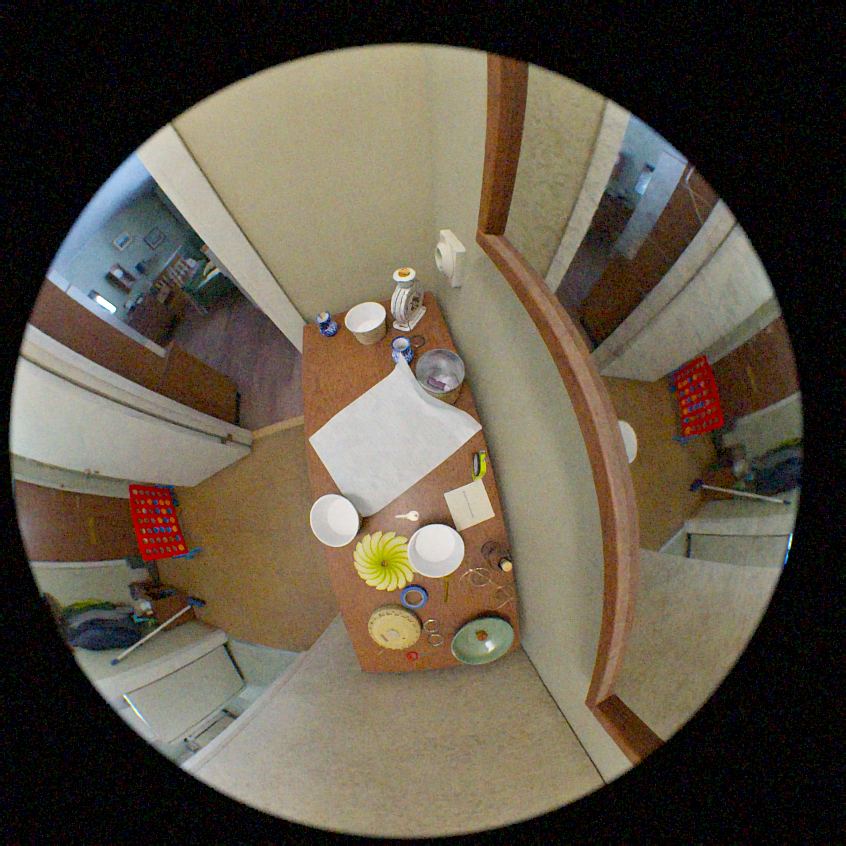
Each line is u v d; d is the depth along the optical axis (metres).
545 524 0.249
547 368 0.188
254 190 0.153
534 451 0.257
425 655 0.330
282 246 0.296
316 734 0.135
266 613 1.091
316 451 0.445
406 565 0.376
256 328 1.604
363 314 0.475
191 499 1.329
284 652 1.006
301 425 1.339
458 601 0.357
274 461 1.309
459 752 0.097
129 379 0.475
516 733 0.105
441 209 0.261
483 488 0.399
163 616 0.735
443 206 0.248
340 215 0.271
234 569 1.177
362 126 0.095
